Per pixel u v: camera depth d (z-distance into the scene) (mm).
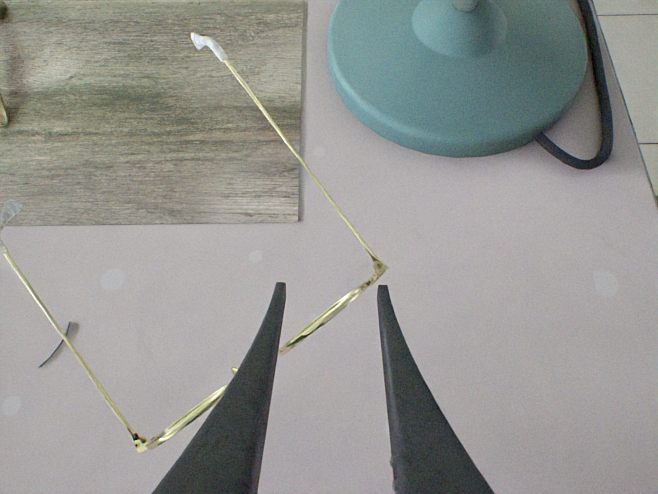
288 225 280
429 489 118
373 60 304
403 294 262
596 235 275
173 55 335
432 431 132
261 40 339
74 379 247
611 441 231
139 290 266
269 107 315
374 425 235
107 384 245
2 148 305
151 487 226
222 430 131
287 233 278
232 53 335
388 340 165
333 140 304
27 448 234
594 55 323
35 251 276
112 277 269
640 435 231
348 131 307
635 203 283
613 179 289
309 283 266
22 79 328
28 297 265
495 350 249
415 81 295
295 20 347
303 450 231
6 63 334
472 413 237
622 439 231
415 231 277
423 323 255
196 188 291
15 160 301
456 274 266
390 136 300
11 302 264
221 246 276
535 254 270
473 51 295
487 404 238
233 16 349
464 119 286
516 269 267
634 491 222
